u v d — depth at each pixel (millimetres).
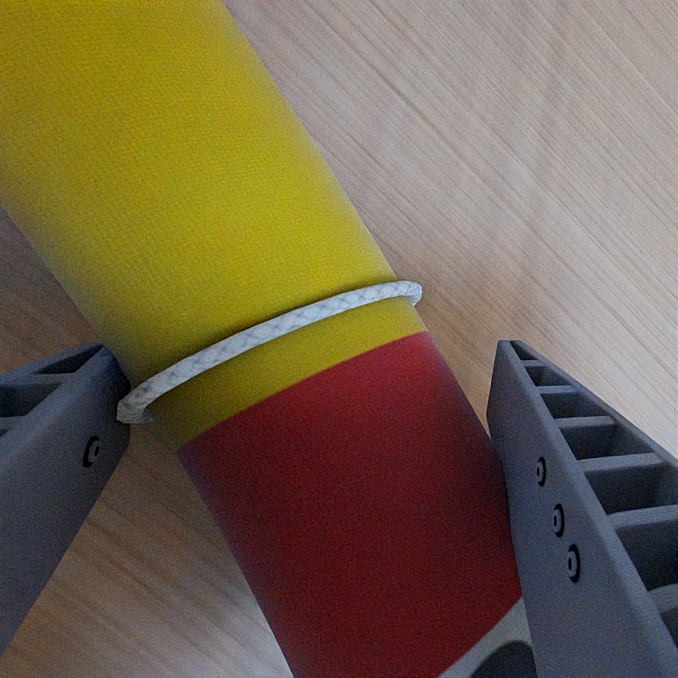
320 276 86
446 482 86
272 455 79
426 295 129
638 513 65
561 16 174
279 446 79
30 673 91
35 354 100
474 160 145
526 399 89
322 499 79
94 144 79
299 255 85
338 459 80
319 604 79
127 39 83
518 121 155
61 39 80
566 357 139
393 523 81
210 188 82
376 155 134
